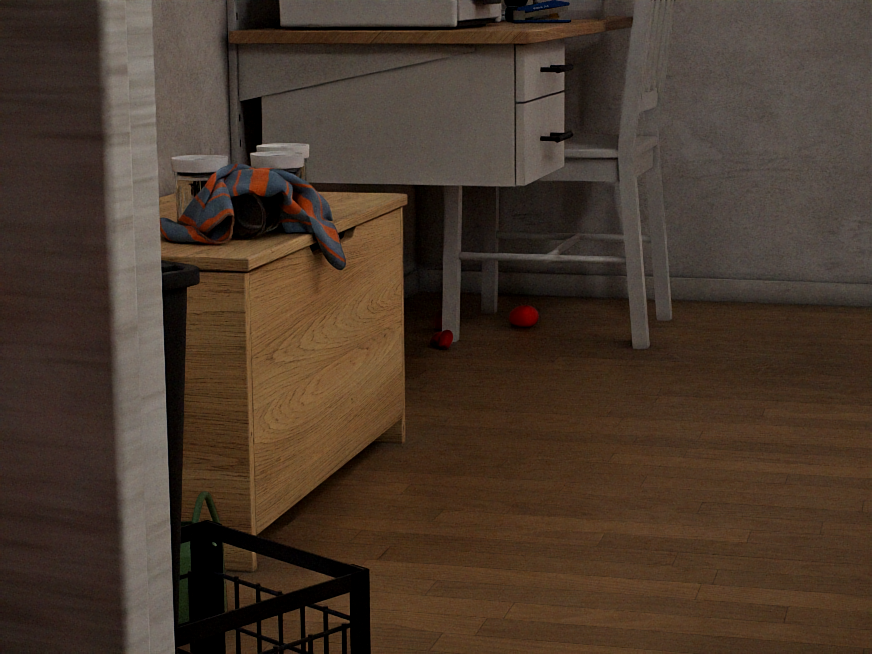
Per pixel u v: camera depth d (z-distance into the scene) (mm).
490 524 2948
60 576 804
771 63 4806
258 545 2025
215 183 2822
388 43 3611
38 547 806
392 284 3352
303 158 3012
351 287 3119
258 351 2703
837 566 2725
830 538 2861
